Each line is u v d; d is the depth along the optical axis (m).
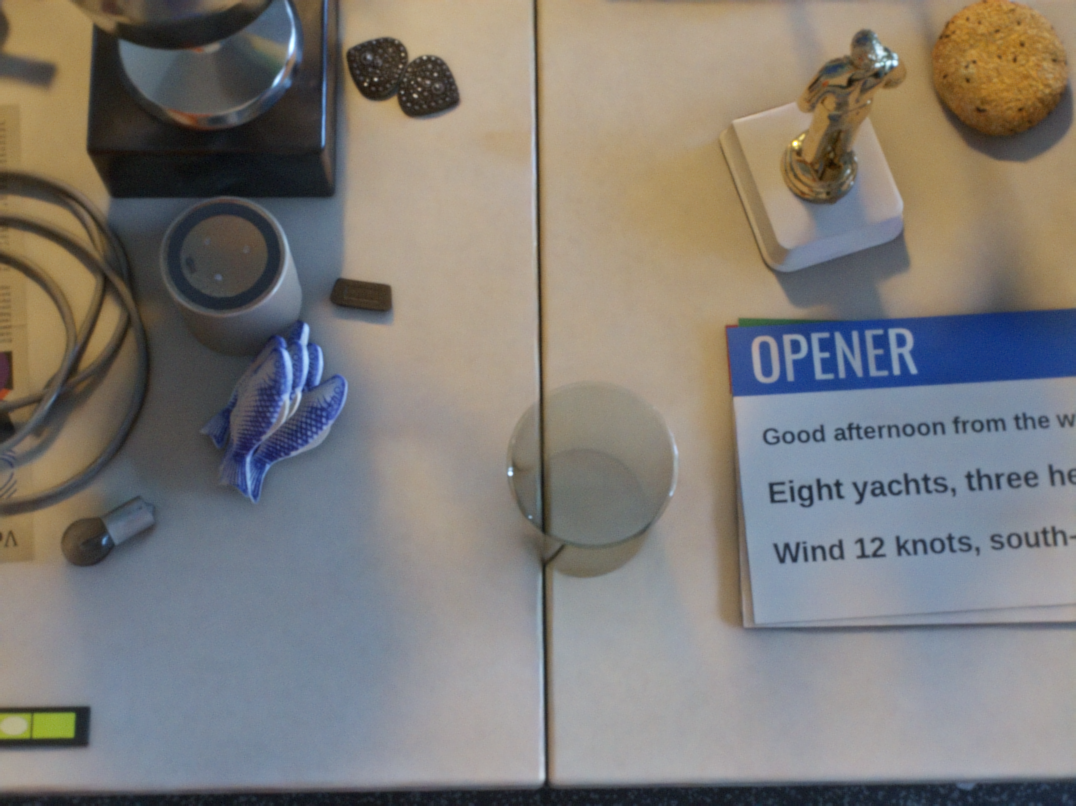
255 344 0.929
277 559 0.916
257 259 0.890
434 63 0.982
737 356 0.944
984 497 0.928
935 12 1.002
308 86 0.916
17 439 0.917
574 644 0.908
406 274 0.956
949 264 0.964
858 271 0.962
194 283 0.887
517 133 0.978
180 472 0.926
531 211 0.967
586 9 0.997
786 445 0.932
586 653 0.907
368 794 1.634
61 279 0.951
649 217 0.967
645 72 0.988
